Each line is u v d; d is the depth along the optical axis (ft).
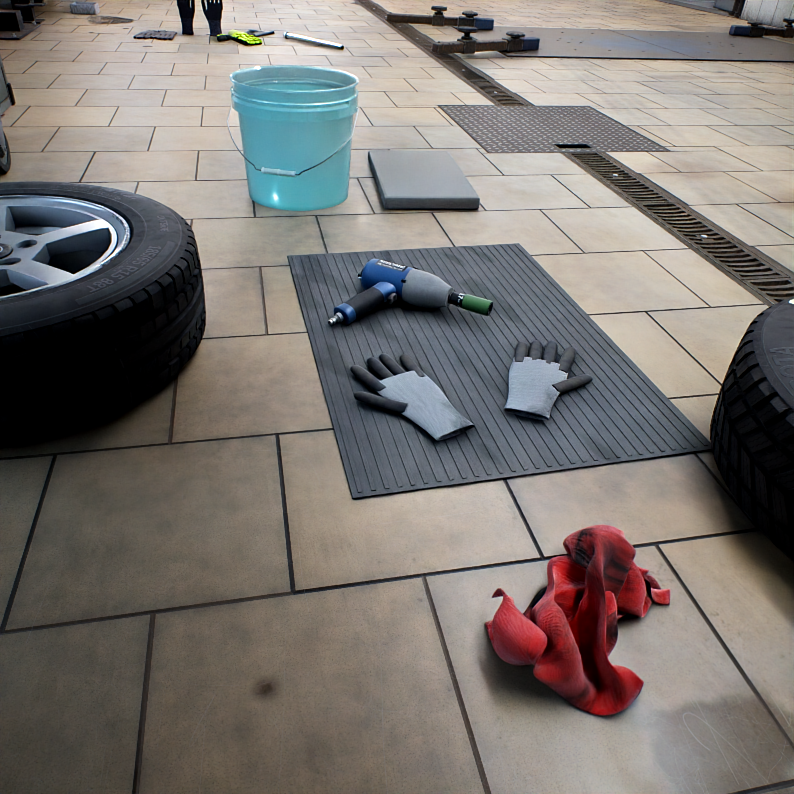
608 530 2.439
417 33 14.238
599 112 9.059
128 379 3.109
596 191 6.318
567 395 3.530
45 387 2.837
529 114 8.733
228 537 2.640
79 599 2.374
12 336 2.695
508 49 12.527
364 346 3.828
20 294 2.919
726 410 3.000
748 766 2.013
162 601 2.384
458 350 3.844
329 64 10.863
